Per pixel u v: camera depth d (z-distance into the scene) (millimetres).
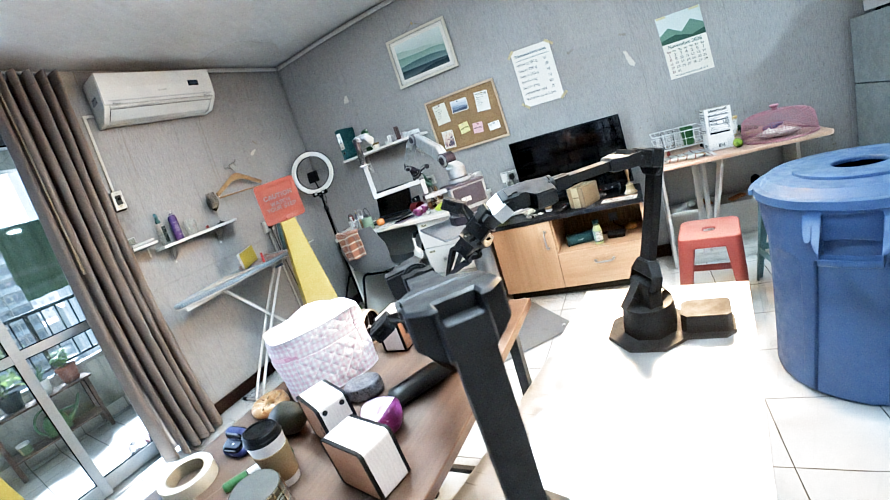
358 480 508
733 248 1502
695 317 818
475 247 823
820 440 973
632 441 632
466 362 348
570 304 2415
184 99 2405
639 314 871
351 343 860
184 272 2435
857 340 965
